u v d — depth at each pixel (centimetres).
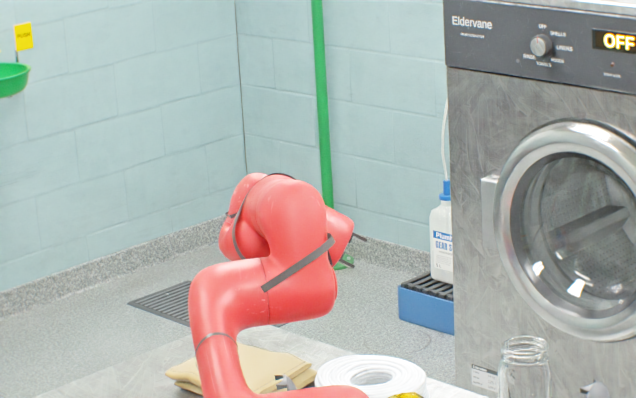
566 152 331.9
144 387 229.1
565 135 330.0
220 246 184.9
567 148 330.8
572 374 352.9
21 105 493.2
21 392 441.7
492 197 352.5
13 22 484.3
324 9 521.6
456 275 372.7
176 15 536.0
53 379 450.4
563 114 334.4
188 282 527.7
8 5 481.4
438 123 496.5
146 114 534.4
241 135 571.2
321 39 512.7
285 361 227.6
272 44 546.6
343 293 509.8
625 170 319.9
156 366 237.0
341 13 516.0
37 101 497.8
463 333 376.3
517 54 338.9
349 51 518.4
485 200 354.4
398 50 500.9
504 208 349.1
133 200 537.4
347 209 540.5
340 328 479.0
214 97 557.3
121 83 523.3
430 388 223.0
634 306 328.3
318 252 165.2
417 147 506.6
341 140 533.2
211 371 155.0
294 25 535.0
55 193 510.7
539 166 340.2
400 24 497.0
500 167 352.6
